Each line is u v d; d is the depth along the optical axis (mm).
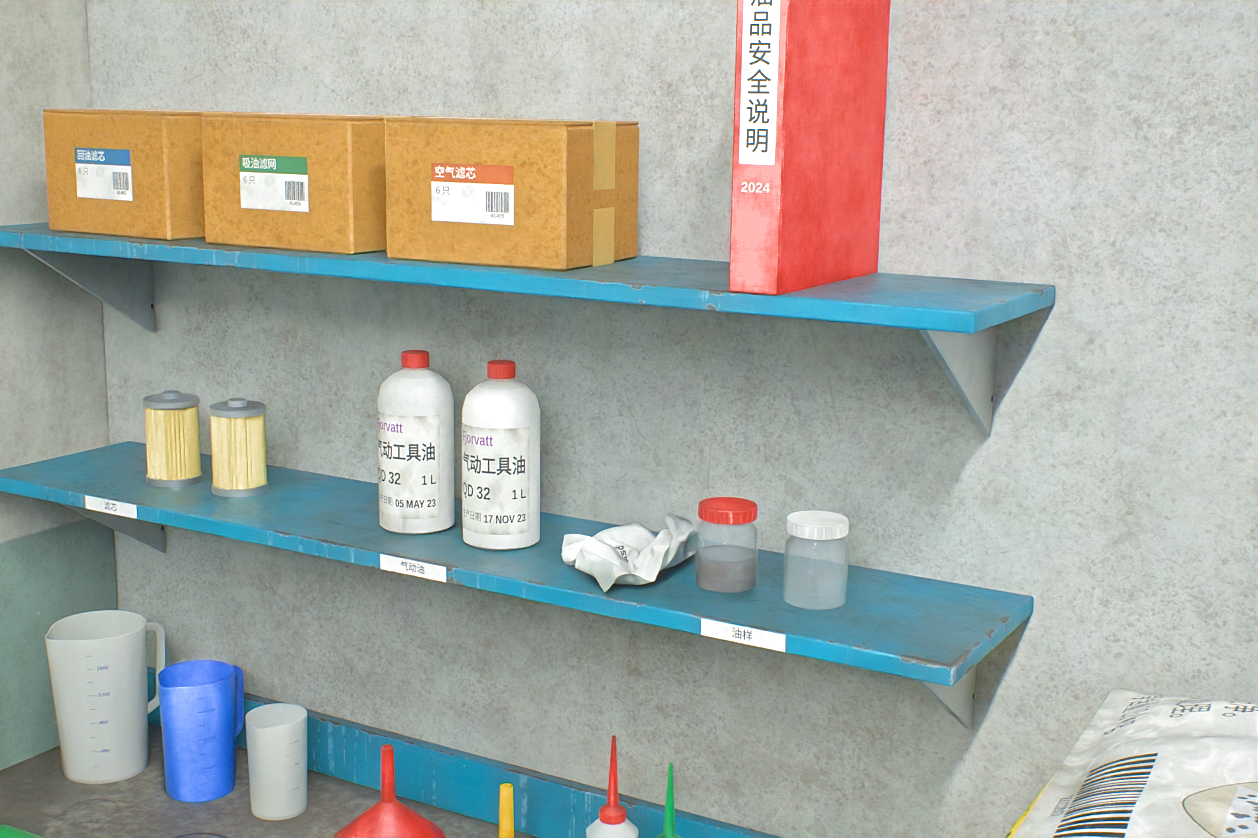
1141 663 1583
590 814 1942
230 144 1799
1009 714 1664
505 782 2003
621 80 1775
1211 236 1482
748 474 1776
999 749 1676
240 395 2159
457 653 2038
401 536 1805
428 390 1783
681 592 1615
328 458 2096
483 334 1932
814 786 1799
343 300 2037
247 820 2027
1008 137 1564
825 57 1470
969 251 1603
